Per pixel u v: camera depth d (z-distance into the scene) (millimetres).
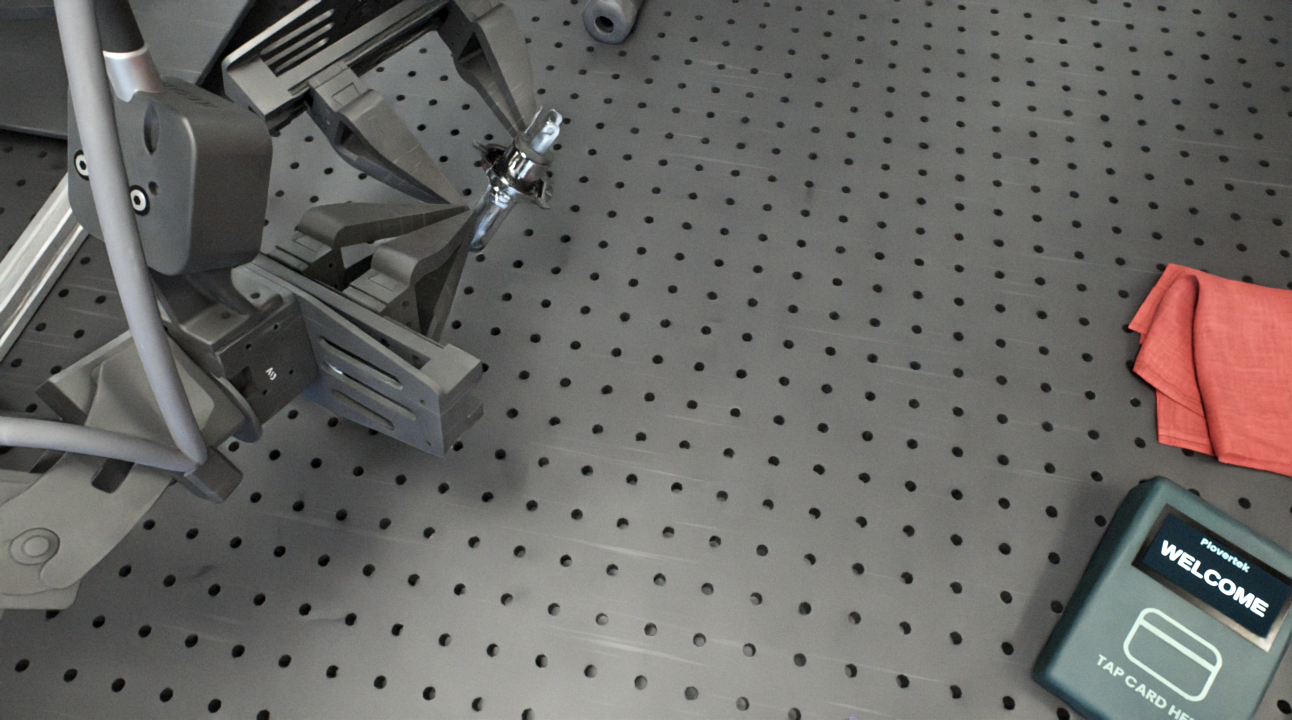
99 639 370
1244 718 332
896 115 529
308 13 315
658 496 403
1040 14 577
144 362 190
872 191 498
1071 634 350
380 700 357
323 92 325
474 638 370
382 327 276
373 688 359
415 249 299
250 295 249
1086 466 410
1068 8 580
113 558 388
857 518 401
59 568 205
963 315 454
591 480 407
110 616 375
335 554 389
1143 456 413
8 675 363
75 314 456
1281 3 579
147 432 225
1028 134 521
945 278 466
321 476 408
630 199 495
